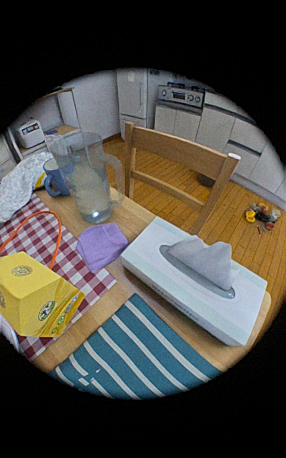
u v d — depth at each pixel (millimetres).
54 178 363
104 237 314
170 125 1664
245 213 1294
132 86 1508
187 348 202
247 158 1303
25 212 383
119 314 229
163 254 247
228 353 194
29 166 454
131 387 173
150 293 257
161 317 234
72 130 1425
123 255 244
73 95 1169
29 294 131
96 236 320
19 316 126
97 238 315
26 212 383
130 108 1751
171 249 244
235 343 172
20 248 315
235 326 176
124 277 275
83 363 183
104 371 186
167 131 1745
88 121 1833
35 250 311
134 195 1461
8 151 1071
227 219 1254
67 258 299
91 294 257
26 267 165
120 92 1670
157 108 1623
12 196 377
